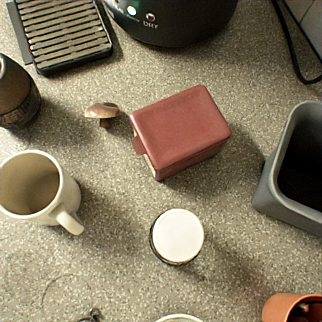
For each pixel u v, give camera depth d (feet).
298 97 1.632
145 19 1.453
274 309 1.157
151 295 1.294
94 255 1.330
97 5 1.743
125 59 1.644
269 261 1.364
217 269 1.341
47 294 1.273
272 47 1.722
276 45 1.728
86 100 1.556
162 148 1.242
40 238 1.339
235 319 1.284
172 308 1.283
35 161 1.219
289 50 1.722
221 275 1.334
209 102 1.311
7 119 1.303
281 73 1.672
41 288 1.279
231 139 1.535
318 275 1.357
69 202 1.219
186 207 1.417
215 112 1.298
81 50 1.634
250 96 1.617
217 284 1.322
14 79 1.216
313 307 1.216
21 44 1.560
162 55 1.665
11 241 1.329
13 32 1.656
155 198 1.422
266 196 1.187
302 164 1.411
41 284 1.283
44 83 1.572
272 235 1.400
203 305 1.294
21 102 1.280
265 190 1.193
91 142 1.489
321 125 1.144
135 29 1.551
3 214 1.362
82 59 1.561
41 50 1.559
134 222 1.383
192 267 1.338
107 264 1.322
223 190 1.452
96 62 1.628
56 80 1.582
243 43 1.719
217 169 1.482
